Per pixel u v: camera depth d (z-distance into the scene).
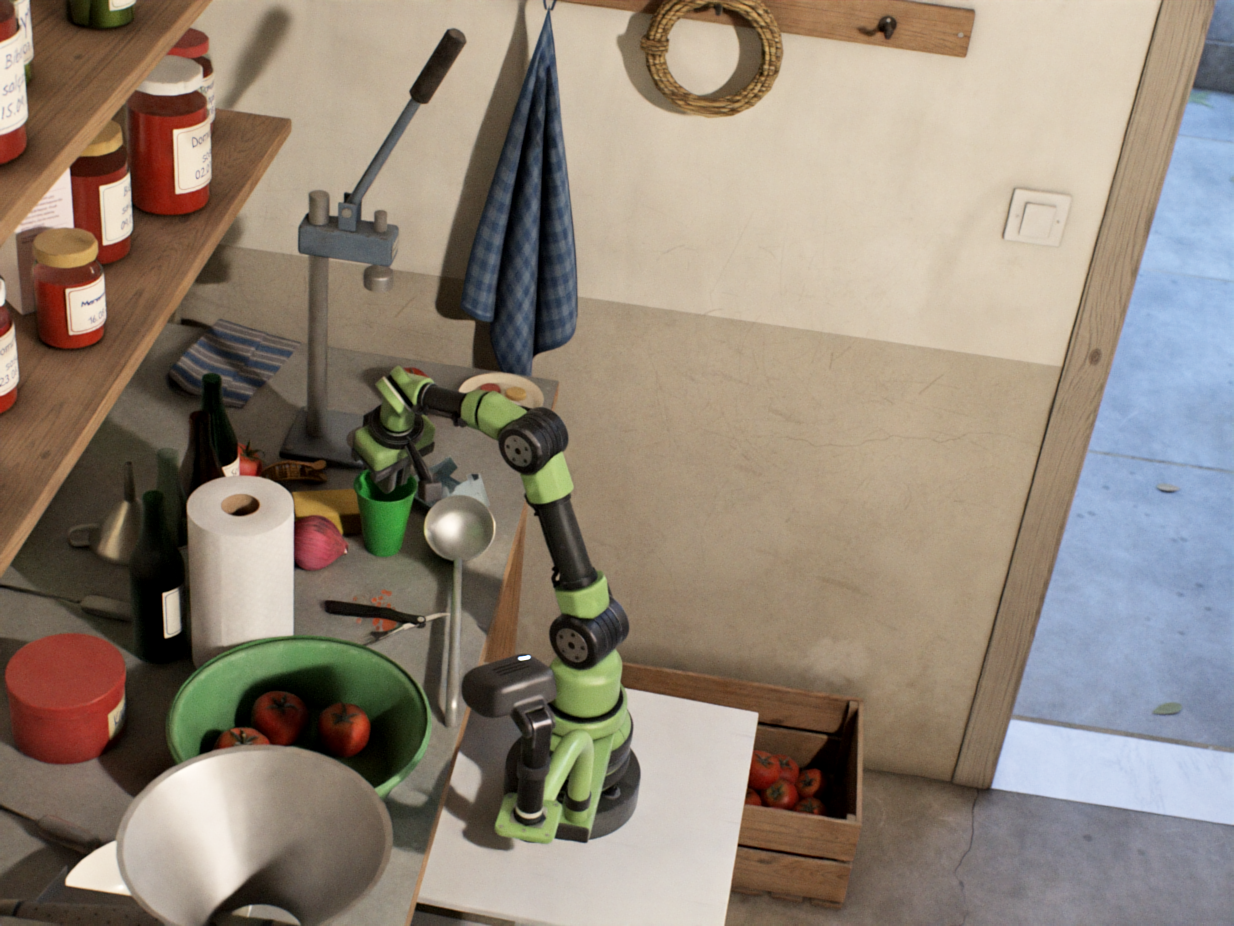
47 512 2.573
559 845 2.418
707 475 3.179
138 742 2.226
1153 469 4.451
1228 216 5.664
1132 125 2.750
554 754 2.090
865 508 3.180
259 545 2.213
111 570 2.485
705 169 2.872
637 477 3.197
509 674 1.946
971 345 2.987
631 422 3.138
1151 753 3.613
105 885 1.997
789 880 3.175
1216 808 3.504
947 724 3.417
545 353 3.083
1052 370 2.995
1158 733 3.663
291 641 2.280
